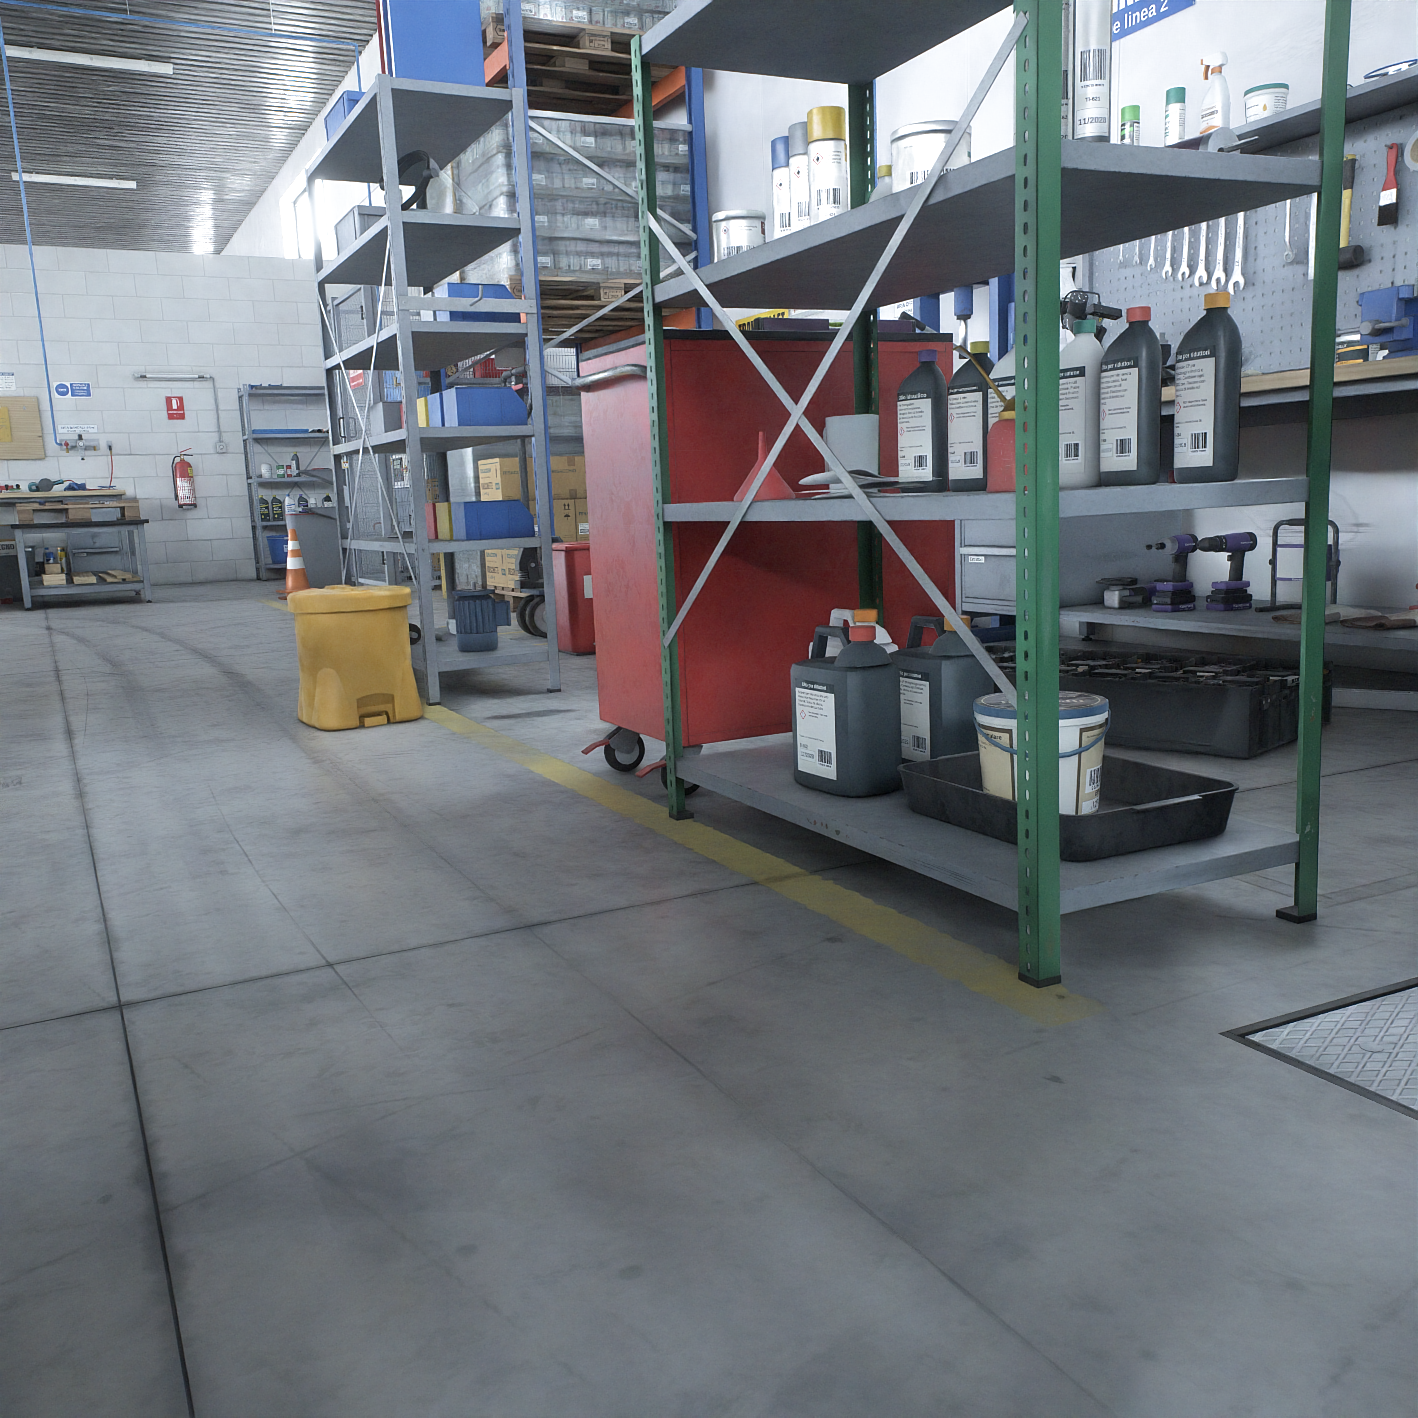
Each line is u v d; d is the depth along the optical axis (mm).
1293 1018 1564
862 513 1926
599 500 2985
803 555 2820
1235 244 4432
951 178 1669
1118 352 1885
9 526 10735
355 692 3875
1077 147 1554
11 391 11806
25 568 9659
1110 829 1803
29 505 9640
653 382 2500
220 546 12715
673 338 2627
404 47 4105
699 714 2755
